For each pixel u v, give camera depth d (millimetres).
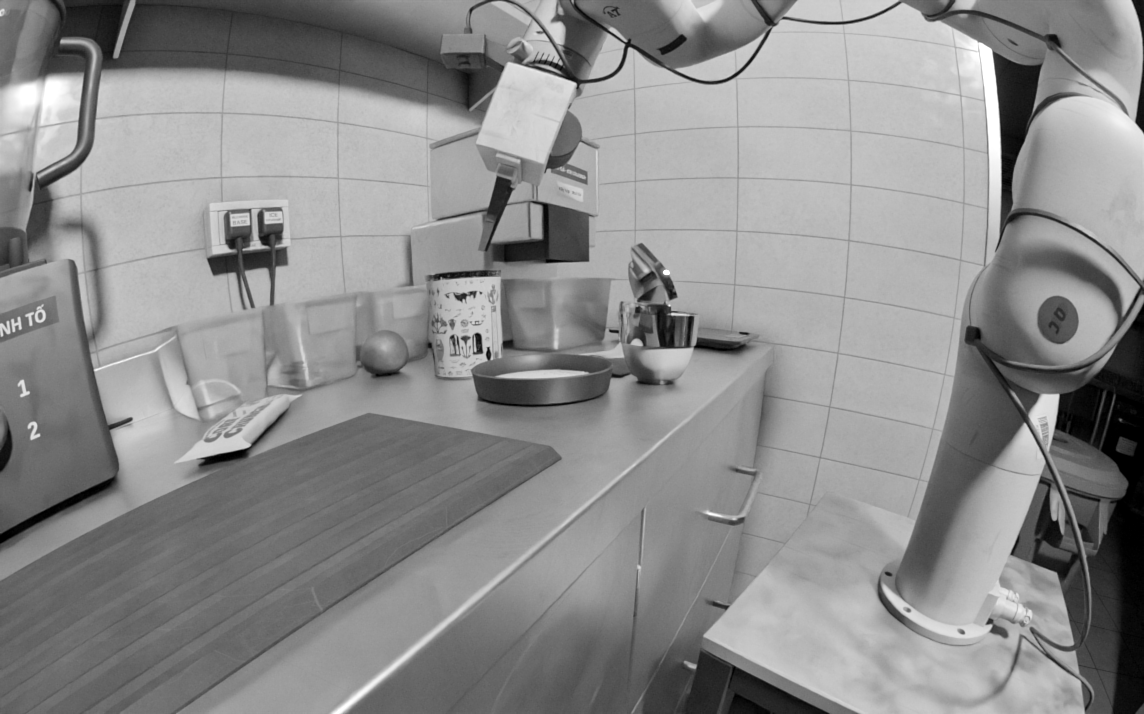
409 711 118
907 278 584
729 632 337
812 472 805
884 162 520
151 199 333
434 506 177
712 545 587
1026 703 221
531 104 290
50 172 141
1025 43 129
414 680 118
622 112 693
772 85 547
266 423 303
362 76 508
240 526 161
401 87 578
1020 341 170
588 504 197
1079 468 691
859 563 410
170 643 97
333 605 132
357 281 658
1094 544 661
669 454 285
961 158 444
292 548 146
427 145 678
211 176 390
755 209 668
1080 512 701
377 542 152
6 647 73
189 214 386
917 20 354
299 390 446
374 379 468
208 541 149
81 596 107
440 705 131
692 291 789
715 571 675
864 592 369
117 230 310
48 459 171
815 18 444
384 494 187
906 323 615
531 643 197
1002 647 278
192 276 422
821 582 387
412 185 685
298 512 172
